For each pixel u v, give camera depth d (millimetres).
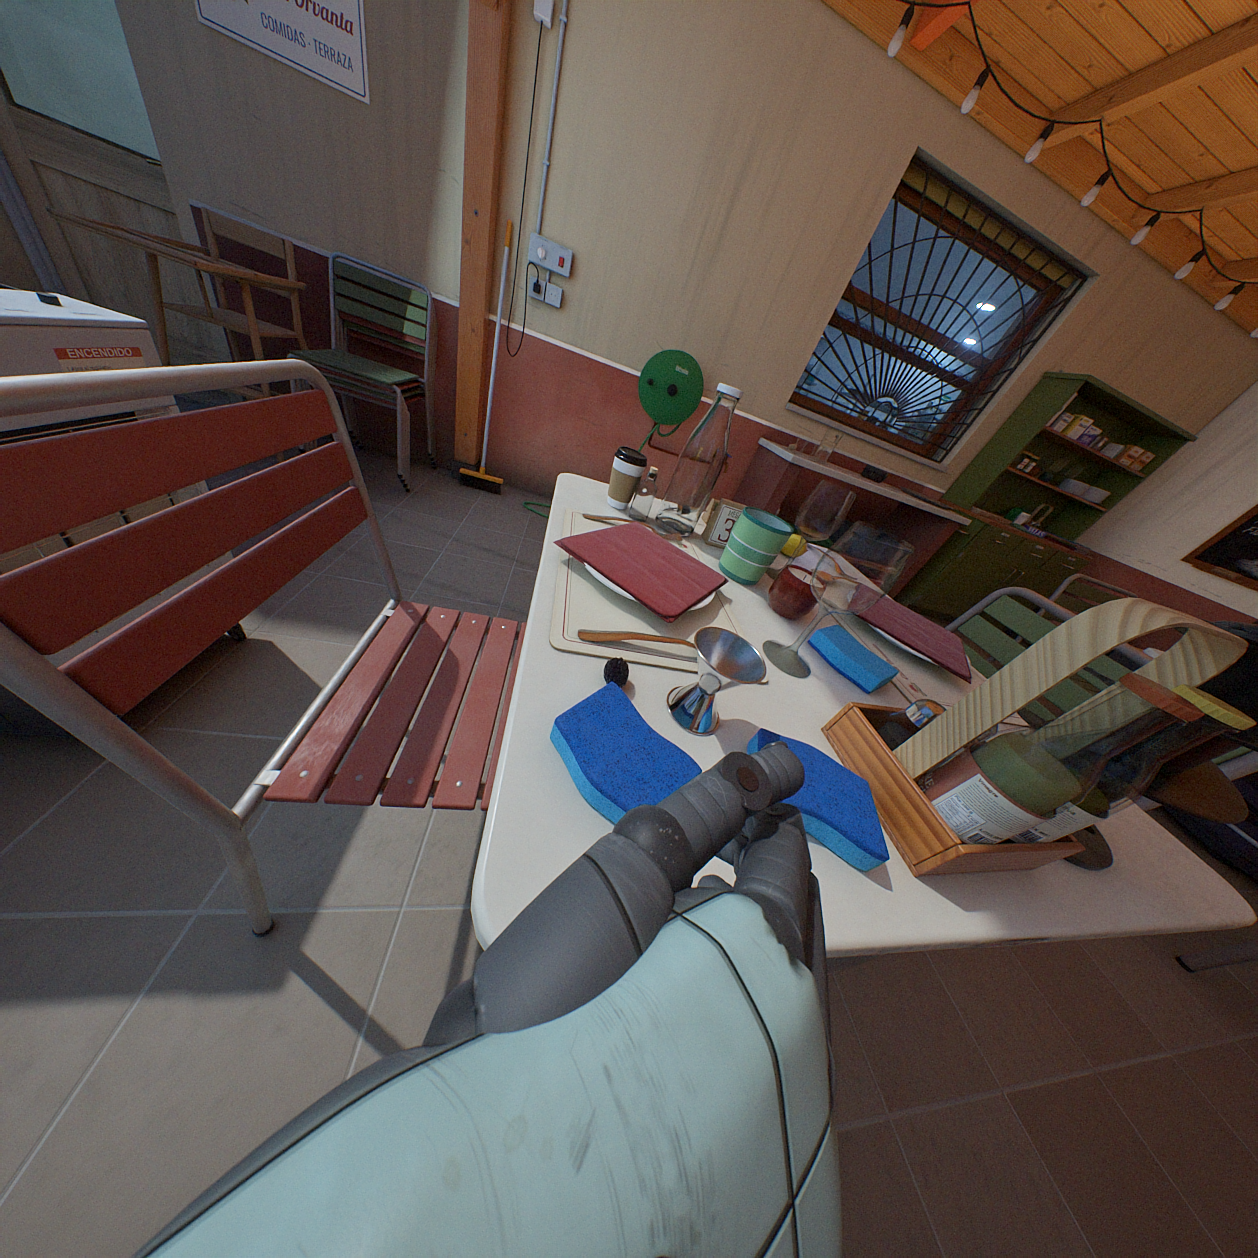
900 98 1644
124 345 620
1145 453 2614
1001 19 1422
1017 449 2472
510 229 1766
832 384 7249
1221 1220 710
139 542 308
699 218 1821
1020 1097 763
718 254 1908
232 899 640
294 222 1709
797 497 2790
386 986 617
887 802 299
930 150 1749
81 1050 492
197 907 620
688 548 651
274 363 436
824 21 1502
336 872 709
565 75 1526
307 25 1400
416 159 1627
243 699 905
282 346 1976
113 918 585
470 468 2317
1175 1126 807
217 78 1457
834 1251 58
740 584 606
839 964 691
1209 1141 805
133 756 307
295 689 964
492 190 1619
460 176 1668
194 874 649
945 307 5743
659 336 2100
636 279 1940
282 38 1412
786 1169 54
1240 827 1598
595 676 334
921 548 2662
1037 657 233
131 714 808
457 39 1451
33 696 252
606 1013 55
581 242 1835
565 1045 51
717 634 320
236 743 826
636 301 1995
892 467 2714
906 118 1681
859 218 1873
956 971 922
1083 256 2050
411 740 521
